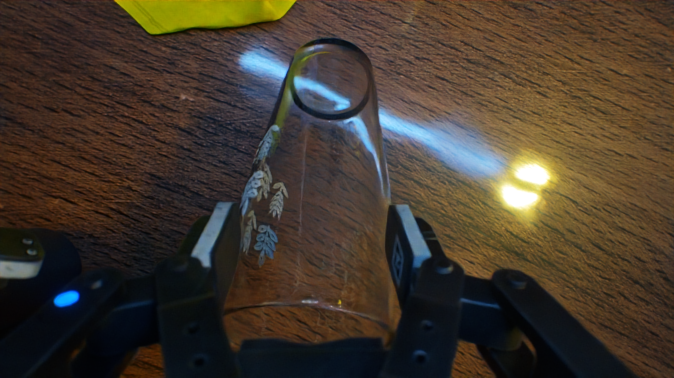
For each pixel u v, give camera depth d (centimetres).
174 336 7.7
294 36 32.8
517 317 9.6
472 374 33.1
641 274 34.3
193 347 7.5
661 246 34.5
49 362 7.8
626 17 34.8
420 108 33.4
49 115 31.4
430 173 33.3
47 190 31.2
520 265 33.6
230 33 32.5
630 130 34.6
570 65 34.3
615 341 34.0
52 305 9.0
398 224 13.4
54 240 29.4
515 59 34.0
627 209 34.4
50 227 31.2
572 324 9.2
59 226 31.2
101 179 31.5
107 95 31.7
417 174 33.2
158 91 32.0
